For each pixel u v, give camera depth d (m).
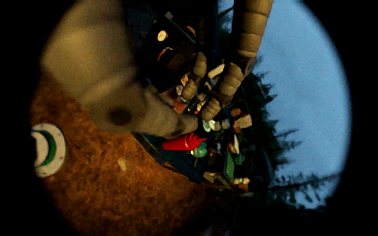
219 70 0.826
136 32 1.074
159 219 0.425
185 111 0.493
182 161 0.344
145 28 1.429
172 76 0.512
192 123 0.057
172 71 0.441
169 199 0.690
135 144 0.728
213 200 1.281
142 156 0.737
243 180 0.529
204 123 0.593
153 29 0.208
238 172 0.728
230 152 0.685
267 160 3.323
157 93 0.060
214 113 0.063
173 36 0.216
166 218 0.483
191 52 0.322
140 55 0.328
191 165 0.376
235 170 0.699
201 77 0.069
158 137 0.299
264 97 15.794
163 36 0.220
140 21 1.290
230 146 0.674
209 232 0.357
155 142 0.281
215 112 0.062
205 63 0.057
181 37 0.216
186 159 0.367
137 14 1.213
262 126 21.797
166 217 0.493
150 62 0.348
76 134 0.232
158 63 0.327
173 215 0.566
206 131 0.616
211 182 0.767
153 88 0.055
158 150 0.278
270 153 14.211
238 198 1.054
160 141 0.300
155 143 0.280
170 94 0.313
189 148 0.206
